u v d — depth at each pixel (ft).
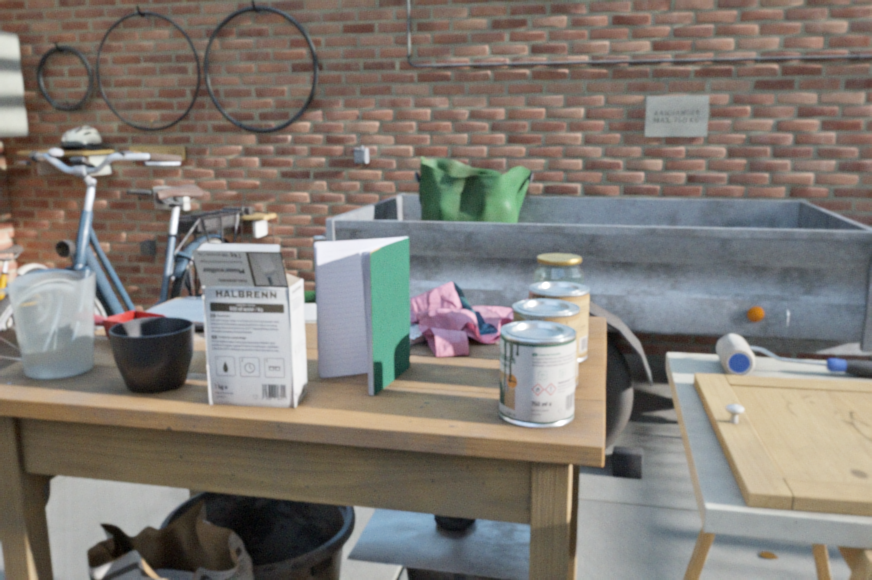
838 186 12.654
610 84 13.088
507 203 11.404
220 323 3.508
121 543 4.407
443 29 13.496
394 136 14.064
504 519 3.412
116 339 3.678
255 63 14.353
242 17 14.221
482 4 13.285
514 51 13.317
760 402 4.058
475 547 4.690
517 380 3.291
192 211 15.225
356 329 3.983
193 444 3.680
